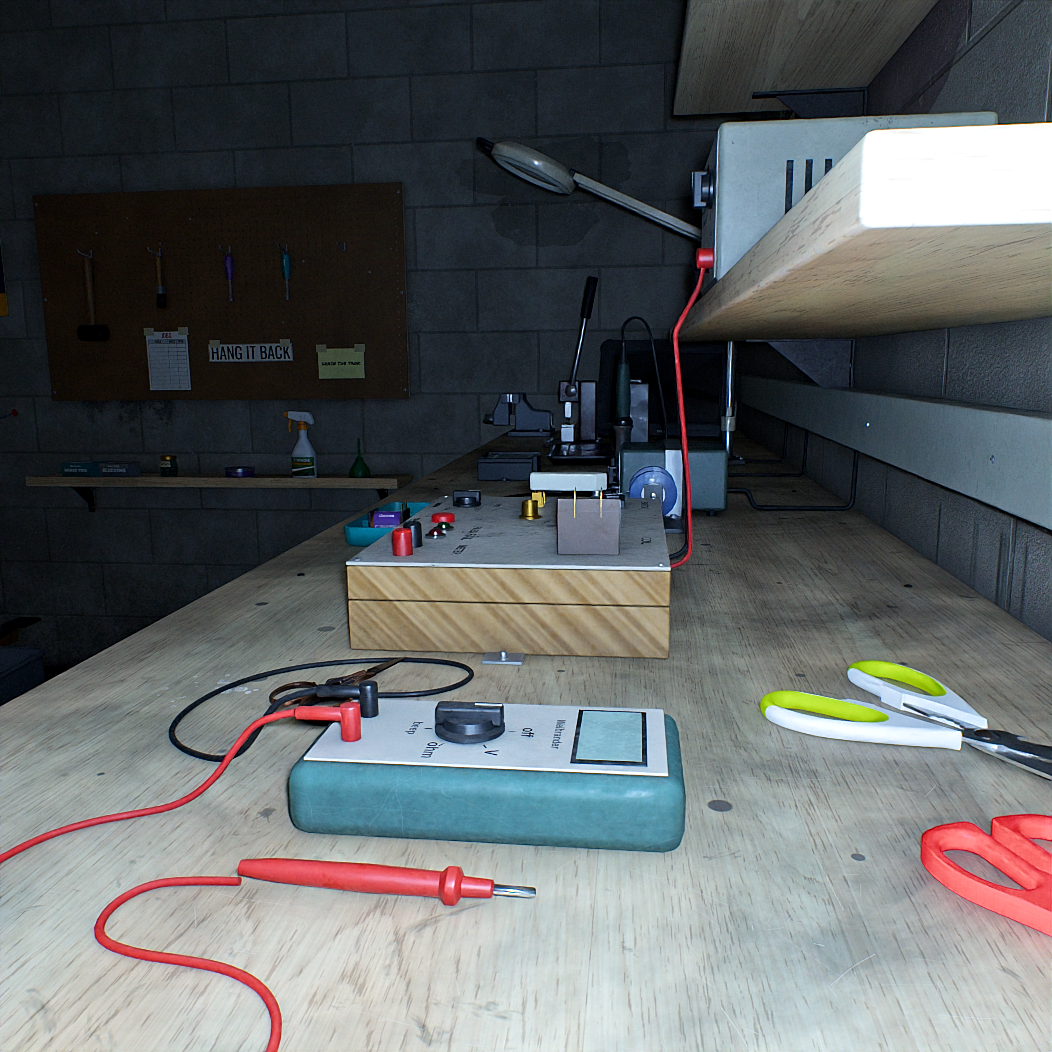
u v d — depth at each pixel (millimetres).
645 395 1631
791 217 307
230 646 709
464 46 2861
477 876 388
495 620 678
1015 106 779
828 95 1298
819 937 345
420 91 2901
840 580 899
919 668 642
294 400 3126
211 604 834
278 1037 292
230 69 2963
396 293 2998
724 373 2488
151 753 515
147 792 468
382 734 445
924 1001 310
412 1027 300
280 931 352
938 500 967
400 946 342
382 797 410
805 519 1243
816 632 729
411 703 485
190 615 798
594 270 2928
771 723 548
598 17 2798
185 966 331
